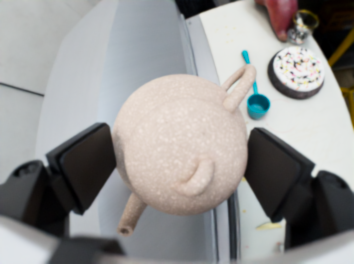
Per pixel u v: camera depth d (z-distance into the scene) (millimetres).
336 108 154
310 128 172
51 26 429
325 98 164
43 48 407
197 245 154
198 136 55
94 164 58
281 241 159
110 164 74
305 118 178
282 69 185
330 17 471
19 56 322
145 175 58
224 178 59
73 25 539
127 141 66
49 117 227
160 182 57
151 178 57
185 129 55
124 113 77
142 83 178
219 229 220
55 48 458
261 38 230
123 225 77
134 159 59
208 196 60
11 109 305
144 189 60
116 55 171
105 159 69
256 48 232
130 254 120
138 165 58
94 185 57
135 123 68
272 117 204
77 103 173
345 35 476
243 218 196
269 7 186
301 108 183
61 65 259
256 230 182
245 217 195
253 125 217
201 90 72
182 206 61
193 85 74
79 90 178
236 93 70
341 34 482
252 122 218
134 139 60
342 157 140
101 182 64
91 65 177
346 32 454
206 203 62
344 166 136
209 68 286
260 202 54
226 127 58
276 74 193
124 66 173
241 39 249
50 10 412
